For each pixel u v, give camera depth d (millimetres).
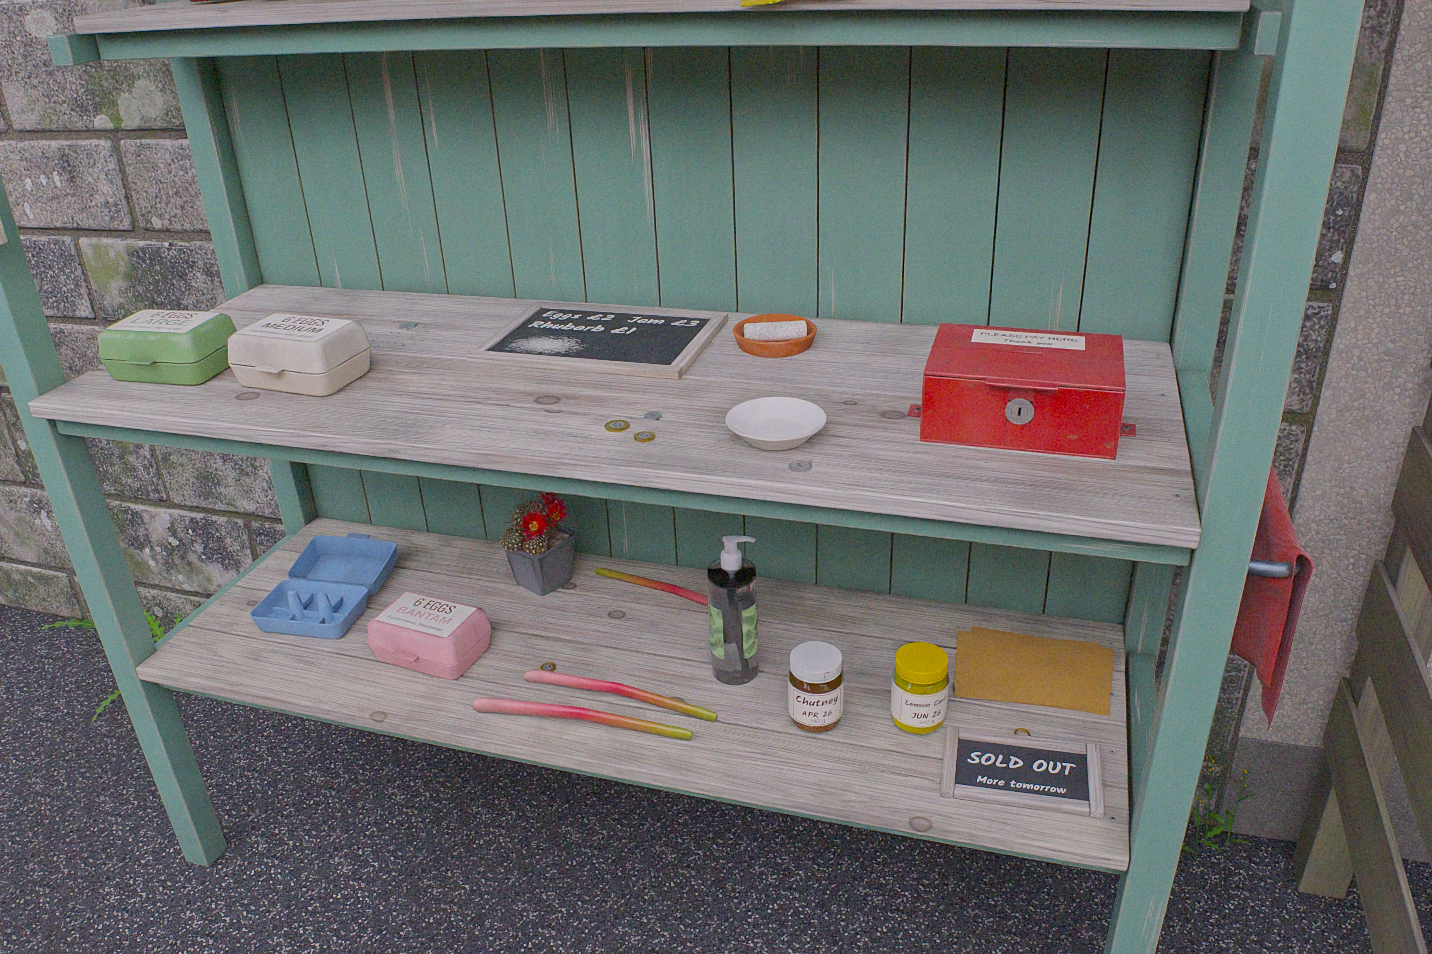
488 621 1583
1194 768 1123
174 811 1738
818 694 1374
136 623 1586
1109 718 1412
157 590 2312
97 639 2385
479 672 1554
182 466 2100
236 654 1612
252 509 2096
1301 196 847
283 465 1897
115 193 1841
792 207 1454
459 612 1564
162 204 1825
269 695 1524
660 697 1455
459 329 1529
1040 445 1122
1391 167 1264
